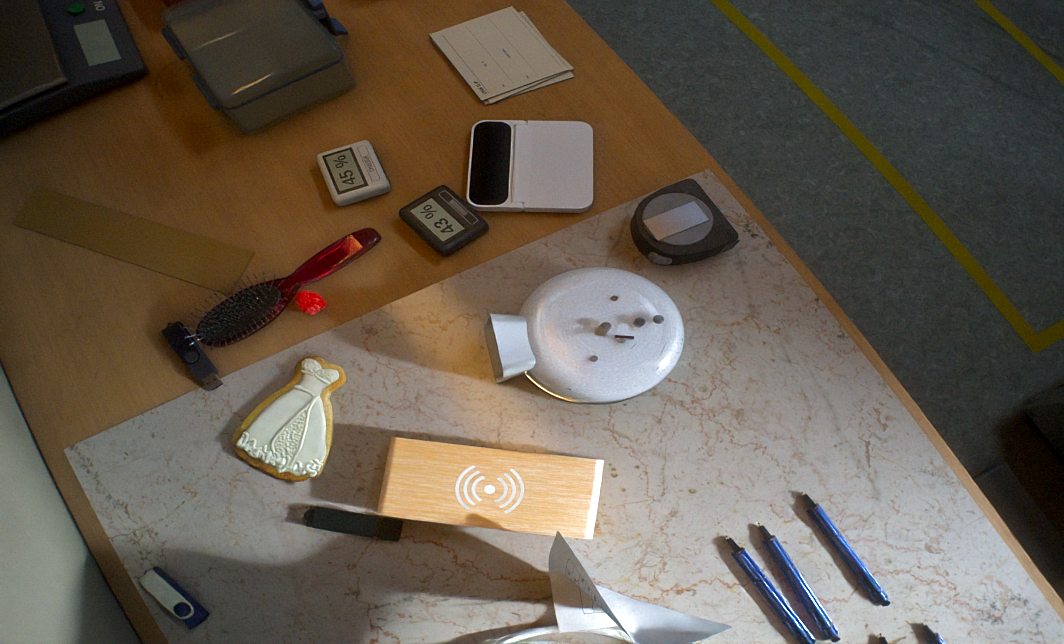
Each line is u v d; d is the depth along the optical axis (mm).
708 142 1526
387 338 525
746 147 1522
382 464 499
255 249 548
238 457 500
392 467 470
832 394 510
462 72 586
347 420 508
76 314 533
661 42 1605
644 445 501
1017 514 1230
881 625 461
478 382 515
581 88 587
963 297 1420
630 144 571
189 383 517
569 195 546
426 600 471
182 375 519
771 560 477
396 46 602
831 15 1633
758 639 461
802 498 489
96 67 571
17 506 441
